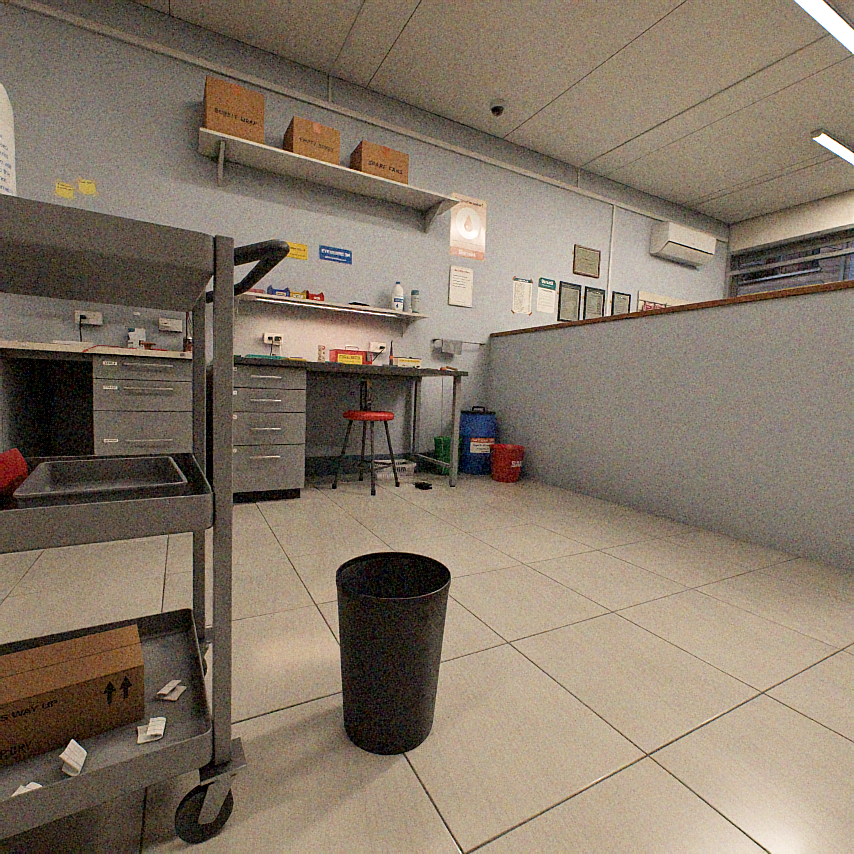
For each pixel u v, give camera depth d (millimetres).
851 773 803
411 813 695
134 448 2029
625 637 1228
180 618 952
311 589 1440
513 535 2067
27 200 477
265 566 1607
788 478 1967
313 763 780
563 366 3126
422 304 3526
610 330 2782
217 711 631
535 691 991
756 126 3430
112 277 614
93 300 807
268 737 833
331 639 1162
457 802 716
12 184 522
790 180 4240
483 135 3652
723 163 3984
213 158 2767
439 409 3683
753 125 3419
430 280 3541
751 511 2095
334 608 1324
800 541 1929
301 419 2494
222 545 615
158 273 580
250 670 1024
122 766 570
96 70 2467
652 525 2316
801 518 1926
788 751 848
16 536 496
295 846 638
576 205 4186
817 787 771
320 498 2602
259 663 1051
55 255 512
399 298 3293
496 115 3421
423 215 3464
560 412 3152
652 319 2534
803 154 3790
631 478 2655
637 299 4684
